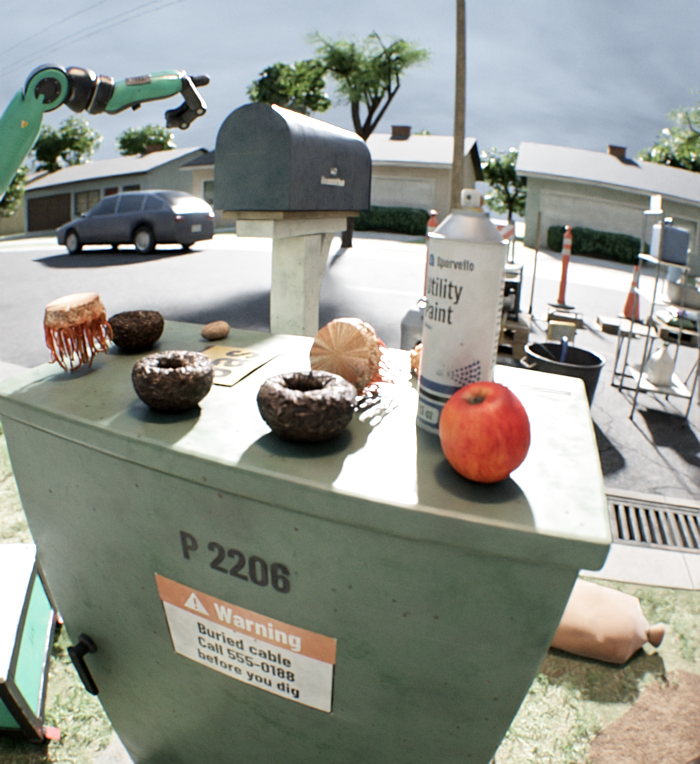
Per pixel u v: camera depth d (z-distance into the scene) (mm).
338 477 372
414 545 357
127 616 543
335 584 397
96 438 436
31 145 594
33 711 810
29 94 530
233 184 958
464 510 334
